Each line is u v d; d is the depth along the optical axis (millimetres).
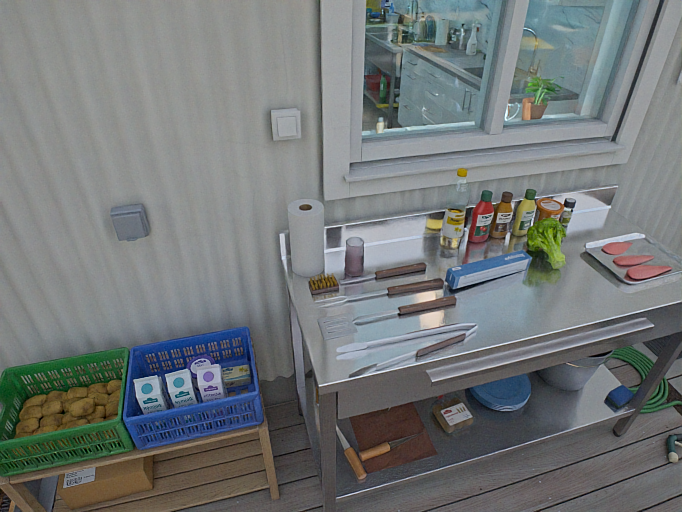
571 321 1315
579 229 1723
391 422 1786
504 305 1372
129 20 1080
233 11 1145
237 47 1198
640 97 1615
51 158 1218
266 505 1729
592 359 1729
